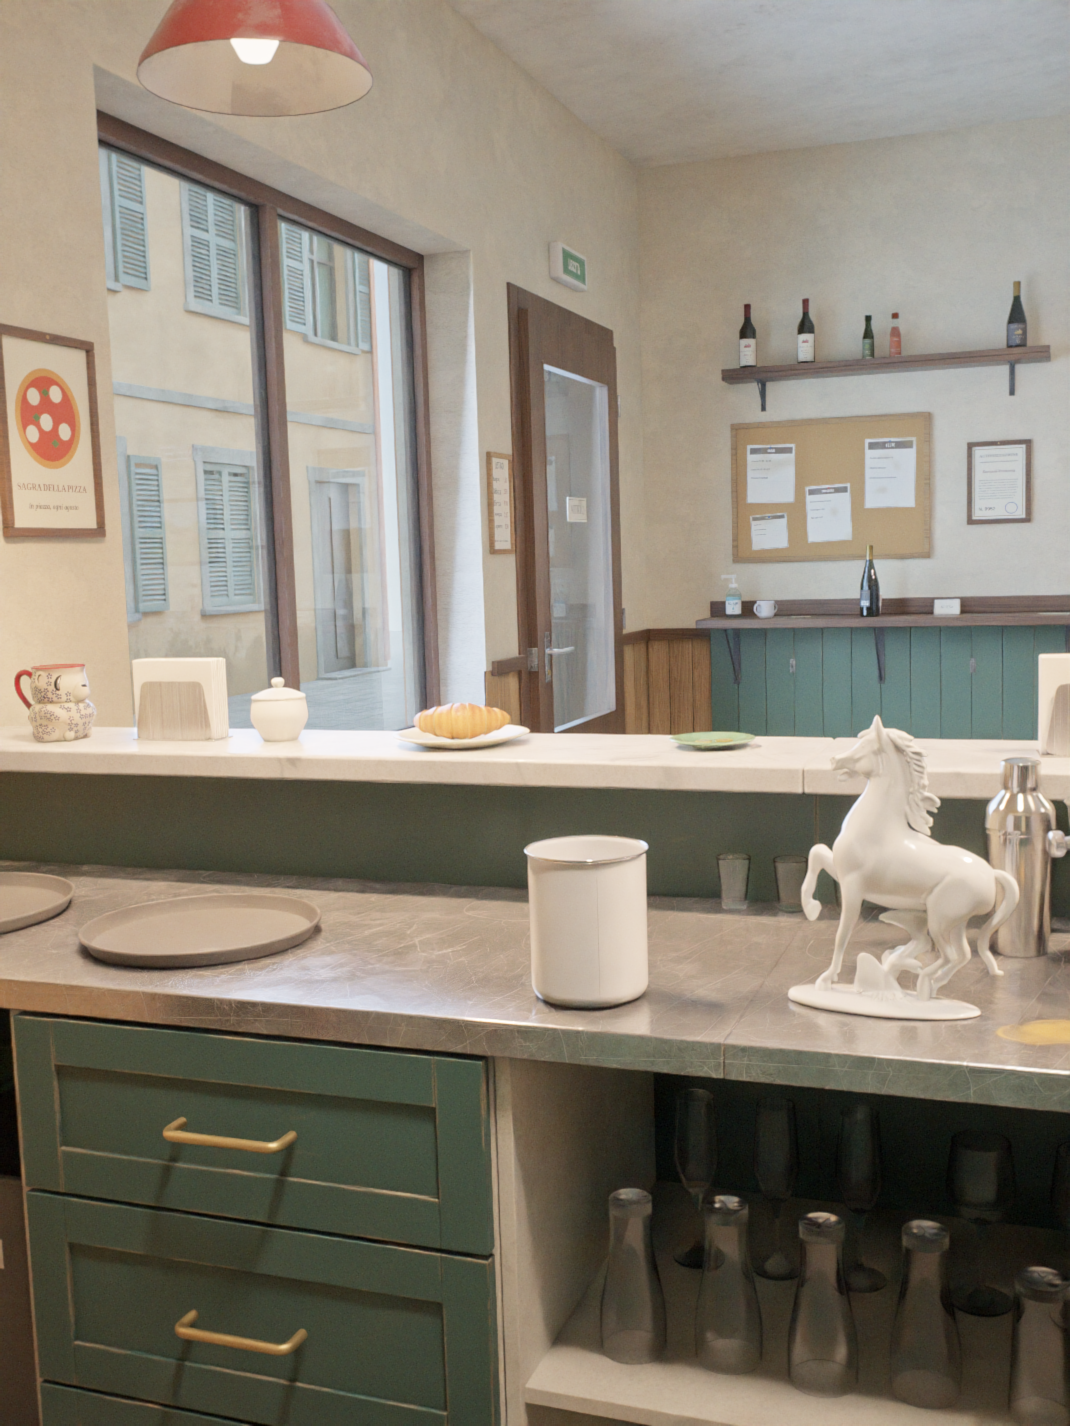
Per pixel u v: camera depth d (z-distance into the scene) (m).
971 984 1.523
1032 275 5.792
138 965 1.679
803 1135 1.934
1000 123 5.769
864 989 1.464
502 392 4.810
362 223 4.152
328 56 1.916
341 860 2.130
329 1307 1.564
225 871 2.202
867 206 5.979
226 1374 1.615
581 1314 1.663
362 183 3.840
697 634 6.412
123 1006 1.606
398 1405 1.542
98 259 2.794
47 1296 1.692
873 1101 1.896
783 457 6.201
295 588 3.850
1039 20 4.650
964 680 6.032
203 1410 1.632
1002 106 5.554
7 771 2.201
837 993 1.468
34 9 2.615
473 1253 1.503
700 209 6.216
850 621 5.899
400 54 4.052
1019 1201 1.845
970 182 5.832
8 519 2.538
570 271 5.320
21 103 2.584
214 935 1.804
